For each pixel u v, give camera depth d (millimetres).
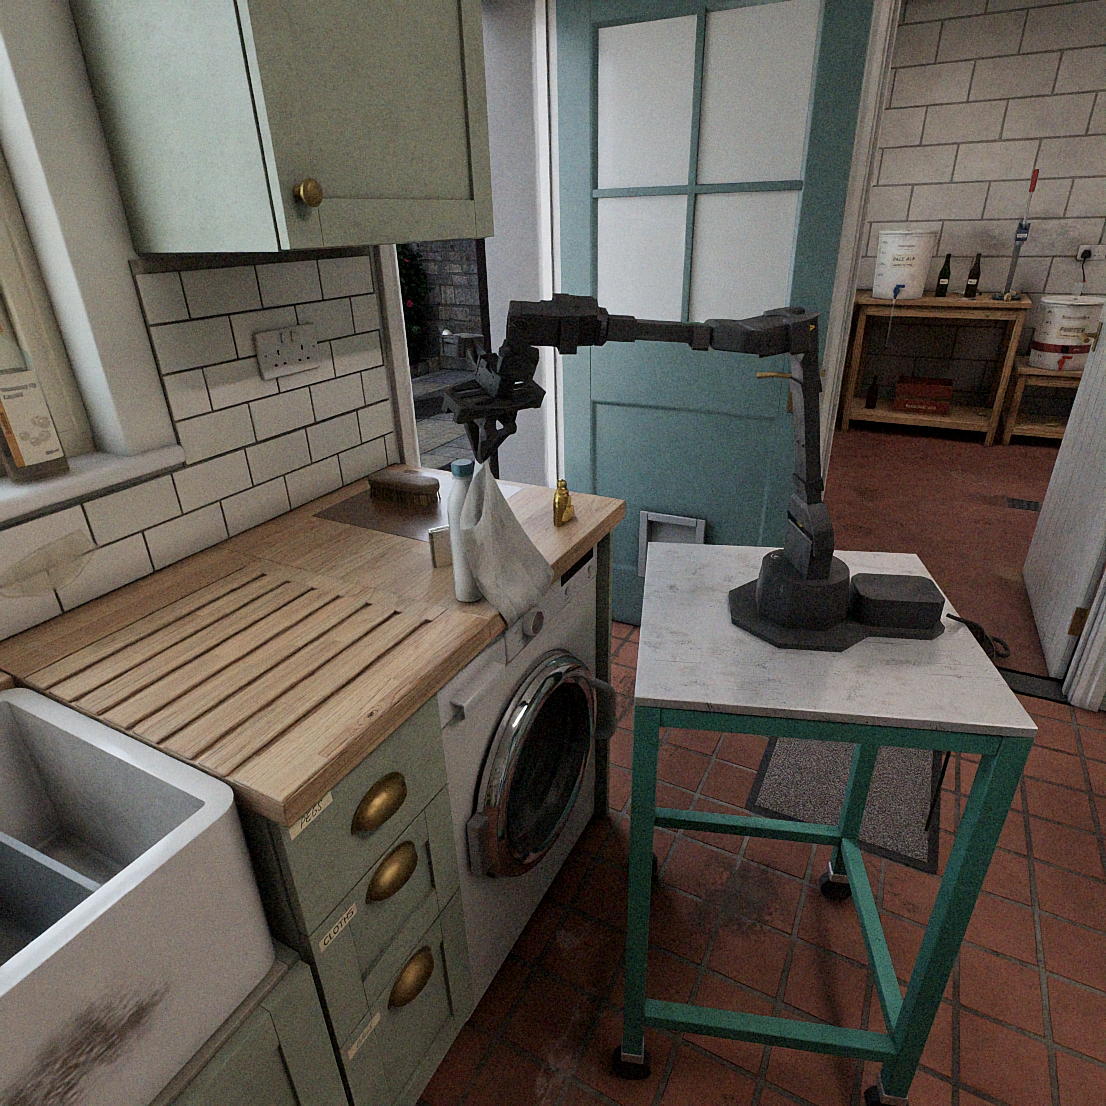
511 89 2127
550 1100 1249
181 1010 714
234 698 868
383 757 897
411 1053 1129
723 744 2074
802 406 905
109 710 862
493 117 2187
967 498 3772
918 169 4631
